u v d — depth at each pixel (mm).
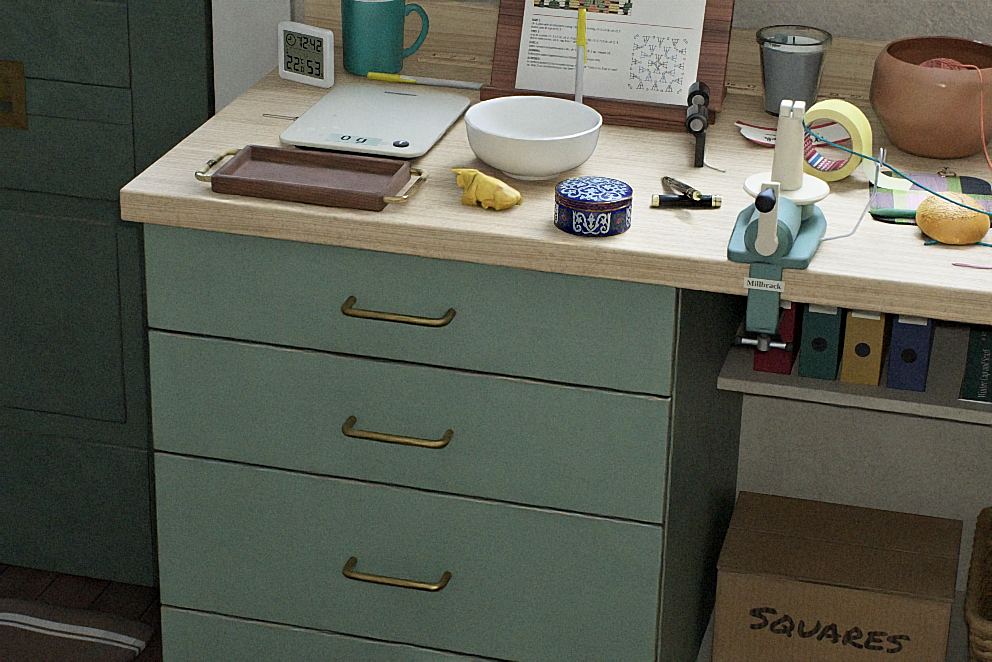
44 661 3072
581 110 2414
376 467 2388
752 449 2892
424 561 2418
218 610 2517
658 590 2356
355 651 2489
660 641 2402
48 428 3199
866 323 2545
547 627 2410
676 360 2266
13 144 3019
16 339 3147
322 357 2352
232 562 2486
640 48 2568
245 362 2380
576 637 2405
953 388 2573
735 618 2659
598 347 2262
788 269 2149
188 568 2505
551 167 2327
